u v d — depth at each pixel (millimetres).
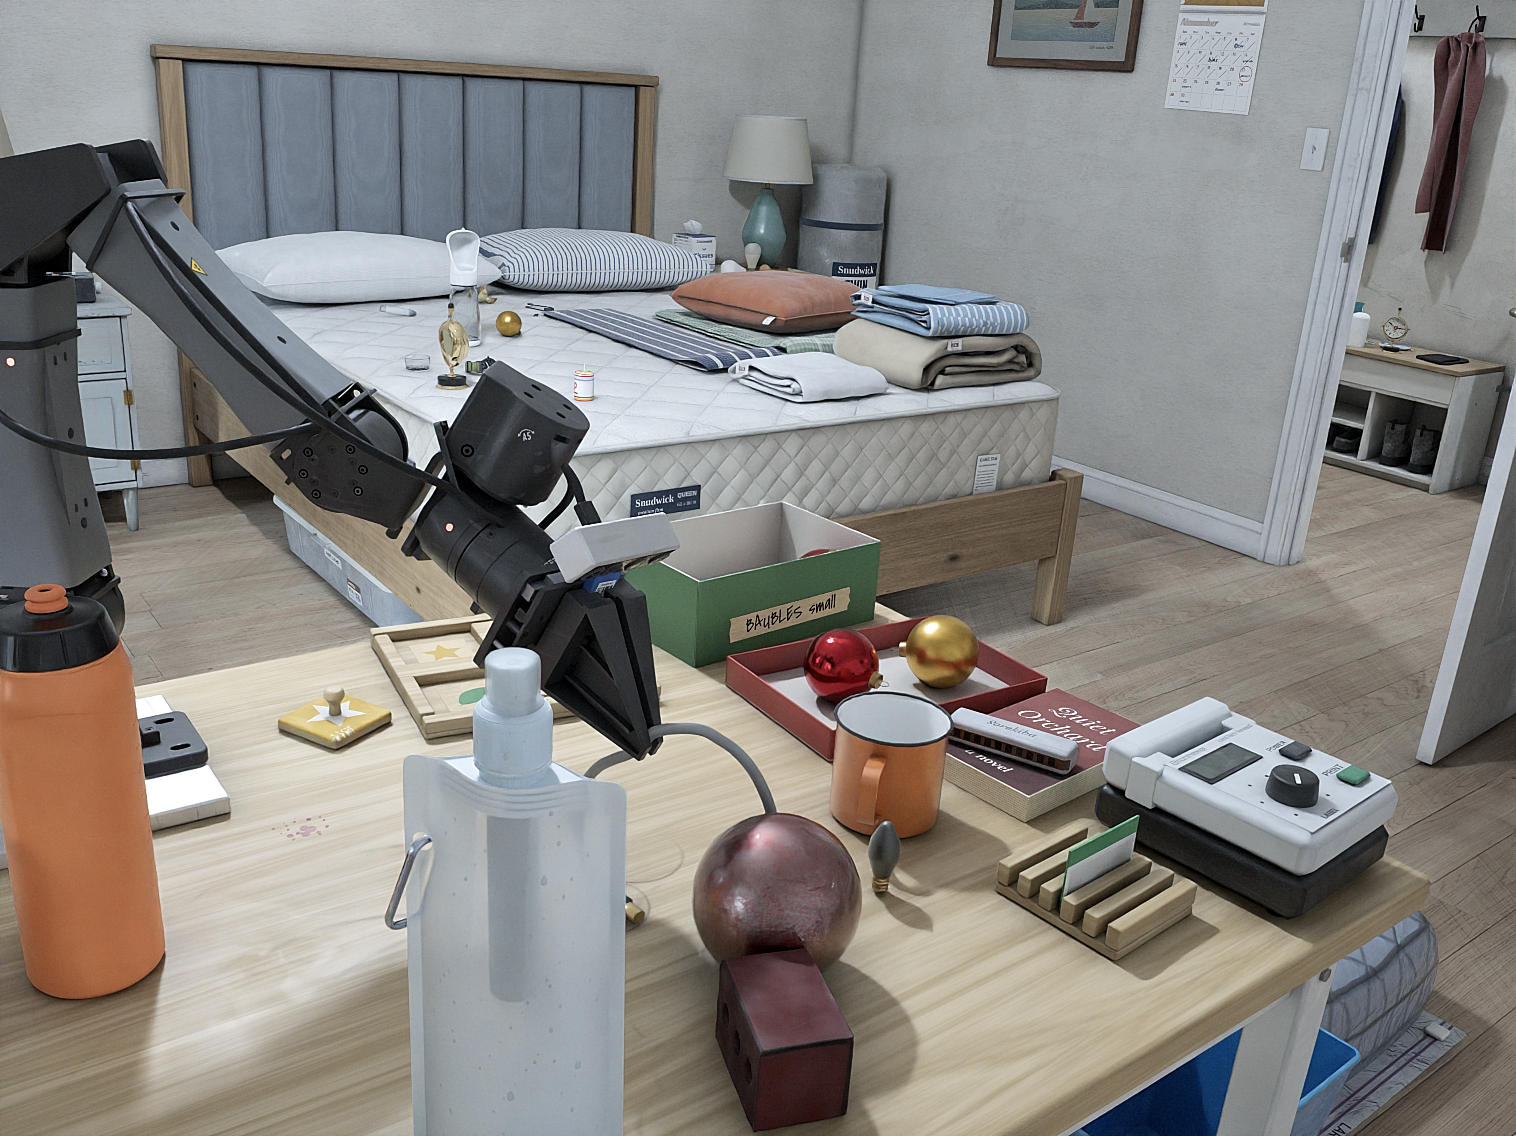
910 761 898
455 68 4037
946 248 4827
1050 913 837
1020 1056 717
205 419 3791
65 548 820
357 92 3888
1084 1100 701
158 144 3668
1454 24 4837
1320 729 2864
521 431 782
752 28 4711
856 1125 661
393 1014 717
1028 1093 690
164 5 3564
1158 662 3164
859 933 816
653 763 1006
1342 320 3688
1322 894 856
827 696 1098
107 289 3708
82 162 728
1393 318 4938
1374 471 5053
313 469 790
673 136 4658
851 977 774
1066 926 827
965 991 768
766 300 3358
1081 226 4318
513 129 4221
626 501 2476
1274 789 865
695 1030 721
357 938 778
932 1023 739
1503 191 4816
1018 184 4503
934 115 4765
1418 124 5027
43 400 794
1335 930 849
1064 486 3208
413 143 4042
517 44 4207
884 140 4994
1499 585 2674
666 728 780
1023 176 4480
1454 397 4728
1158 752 924
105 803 678
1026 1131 673
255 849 859
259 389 778
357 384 830
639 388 2826
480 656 779
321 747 994
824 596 1255
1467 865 2357
